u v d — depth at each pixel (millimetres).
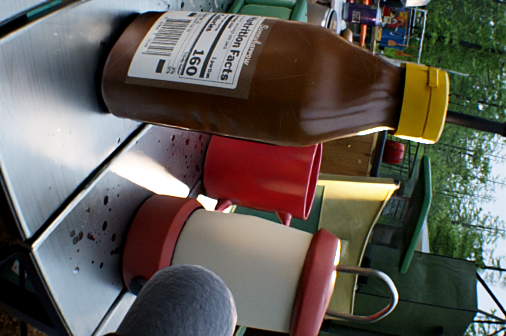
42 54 174
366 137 3881
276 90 192
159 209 289
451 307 1528
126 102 217
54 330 314
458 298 1561
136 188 287
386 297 1602
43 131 186
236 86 196
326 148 4088
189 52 208
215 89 199
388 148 1297
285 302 254
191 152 369
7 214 177
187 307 84
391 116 195
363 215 980
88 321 249
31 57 168
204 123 211
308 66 193
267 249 266
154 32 220
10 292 336
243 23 216
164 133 313
